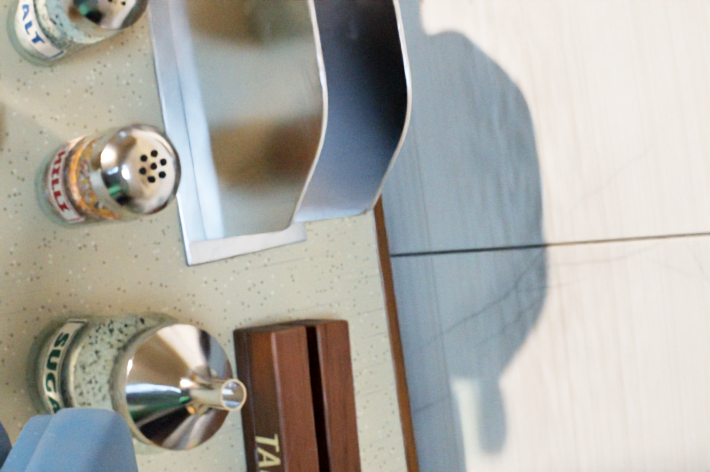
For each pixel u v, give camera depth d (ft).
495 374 1.816
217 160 1.556
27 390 1.404
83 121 1.494
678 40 1.429
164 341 1.202
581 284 1.637
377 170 1.526
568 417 1.695
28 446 0.308
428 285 1.920
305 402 1.606
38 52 1.376
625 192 1.546
